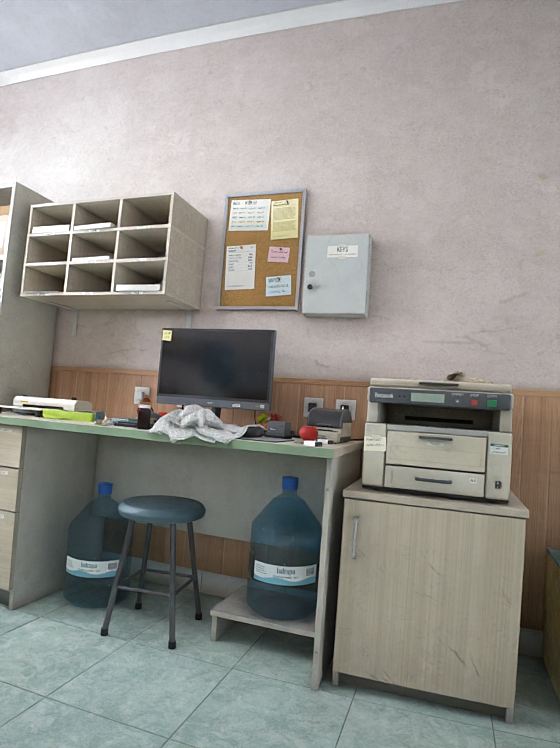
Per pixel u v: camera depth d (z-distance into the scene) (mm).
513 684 1383
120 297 2229
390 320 2115
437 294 2063
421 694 1504
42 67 2840
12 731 1210
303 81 2337
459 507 1472
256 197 2347
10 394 2397
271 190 2340
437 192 2097
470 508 1462
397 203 2147
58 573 2146
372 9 2246
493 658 1406
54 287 2538
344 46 2287
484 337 1991
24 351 2467
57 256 2545
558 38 1990
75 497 2232
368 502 1557
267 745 1247
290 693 1497
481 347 1991
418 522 1505
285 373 2242
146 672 1553
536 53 2014
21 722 1249
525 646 1839
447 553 1471
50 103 2834
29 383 2507
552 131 1971
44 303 2575
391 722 1379
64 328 2654
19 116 2904
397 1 2203
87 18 2459
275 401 2236
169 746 1214
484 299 2003
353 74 2261
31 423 1896
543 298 1933
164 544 2349
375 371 2117
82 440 2262
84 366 2591
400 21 2211
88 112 2736
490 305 1994
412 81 2171
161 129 2568
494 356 1973
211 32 2493
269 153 2360
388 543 1527
